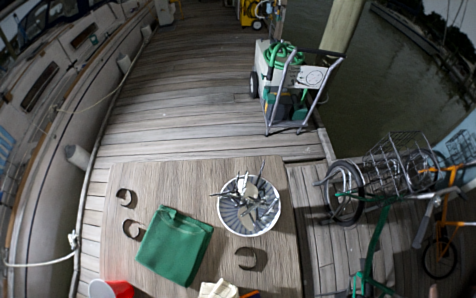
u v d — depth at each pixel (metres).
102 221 0.435
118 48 2.179
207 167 0.541
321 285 0.938
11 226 0.510
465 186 0.680
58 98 1.298
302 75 1.022
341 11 1.034
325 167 1.457
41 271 0.680
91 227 1.140
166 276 0.357
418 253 0.878
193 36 2.787
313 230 1.197
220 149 1.563
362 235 1.110
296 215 1.250
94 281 0.250
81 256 0.979
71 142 1.399
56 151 1.171
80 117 1.536
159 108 1.838
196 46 2.559
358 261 0.995
